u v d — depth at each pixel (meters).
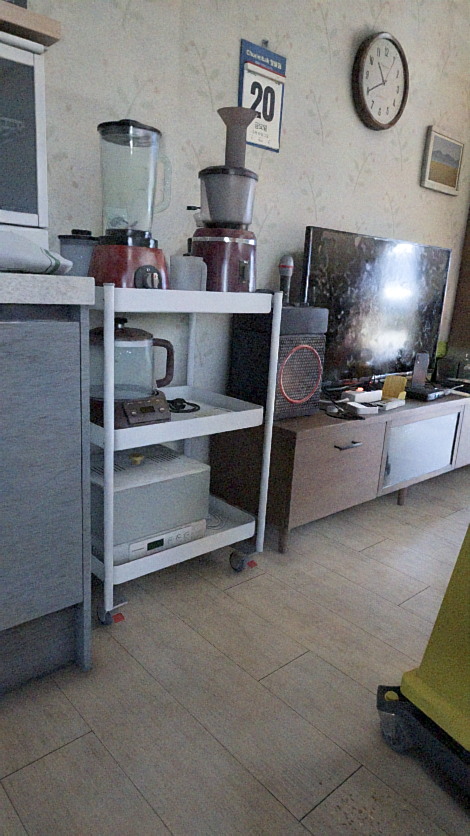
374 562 1.838
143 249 1.233
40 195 1.049
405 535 2.055
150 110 1.570
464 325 2.920
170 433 1.362
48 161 1.417
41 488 1.083
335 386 2.427
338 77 2.026
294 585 1.669
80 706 1.156
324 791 0.994
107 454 1.242
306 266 1.884
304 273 1.894
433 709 1.016
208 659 1.322
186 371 1.863
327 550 1.902
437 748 1.010
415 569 1.807
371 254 2.103
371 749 1.090
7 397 1.000
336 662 1.337
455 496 2.480
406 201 2.470
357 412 1.955
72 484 1.127
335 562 1.823
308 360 1.780
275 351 1.525
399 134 2.333
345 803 0.973
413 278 2.329
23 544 1.085
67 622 1.244
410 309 2.366
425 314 2.455
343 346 2.115
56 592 1.159
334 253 1.961
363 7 2.031
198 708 1.169
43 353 1.026
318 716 1.166
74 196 1.481
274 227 1.982
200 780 1.001
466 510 2.327
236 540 1.612
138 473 1.456
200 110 1.677
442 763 1.003
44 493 1.090
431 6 2.286
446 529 2.128
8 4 0.951
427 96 2.402
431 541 2.018
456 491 2.544
